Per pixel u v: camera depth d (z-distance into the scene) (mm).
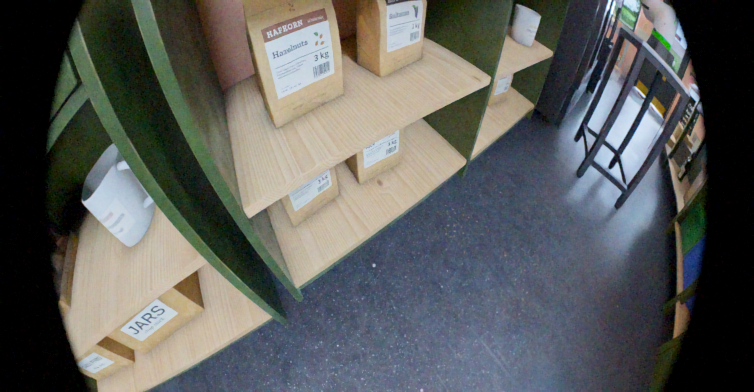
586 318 579
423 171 848
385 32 521
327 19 417
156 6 133
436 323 644
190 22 306
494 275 720
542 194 915
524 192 922
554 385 477
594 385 428
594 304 601
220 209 453
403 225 839
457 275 728
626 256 686
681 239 522
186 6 284
